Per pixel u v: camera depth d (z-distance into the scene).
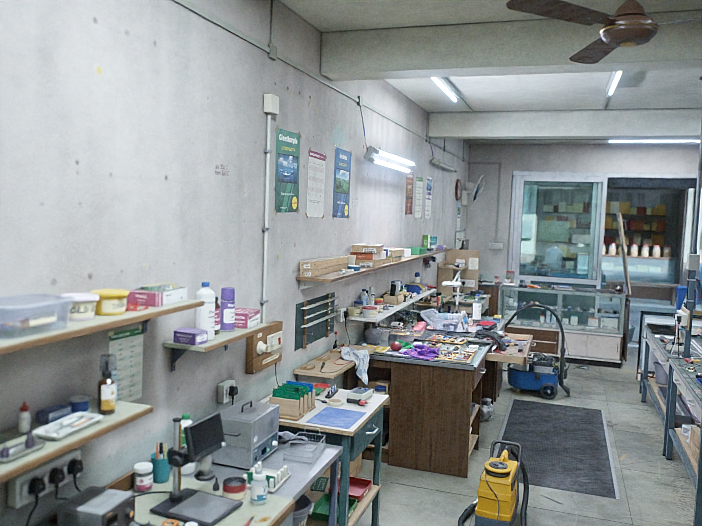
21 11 1.813
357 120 4.673
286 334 3.686
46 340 1.681
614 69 3.557
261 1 3.168
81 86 2.049
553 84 5.218
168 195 2.526
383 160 5.095
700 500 3.794
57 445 1.748
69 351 2.065
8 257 1.818
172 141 2.531
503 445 5.086
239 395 3.184
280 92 3.430
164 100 2.466
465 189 9.669
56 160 1.967
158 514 2.187
